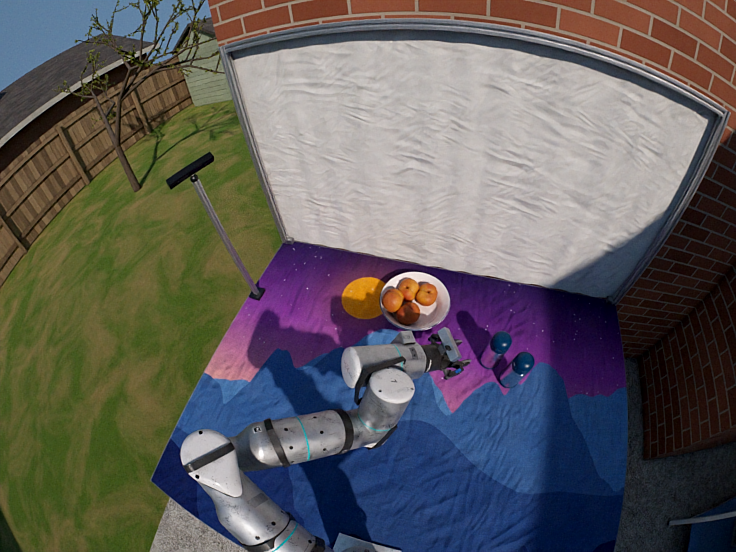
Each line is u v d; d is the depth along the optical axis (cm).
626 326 127.4
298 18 71.9
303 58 77.2
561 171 77.2
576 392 82.4
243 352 106.5
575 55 51.5
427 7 61.6
